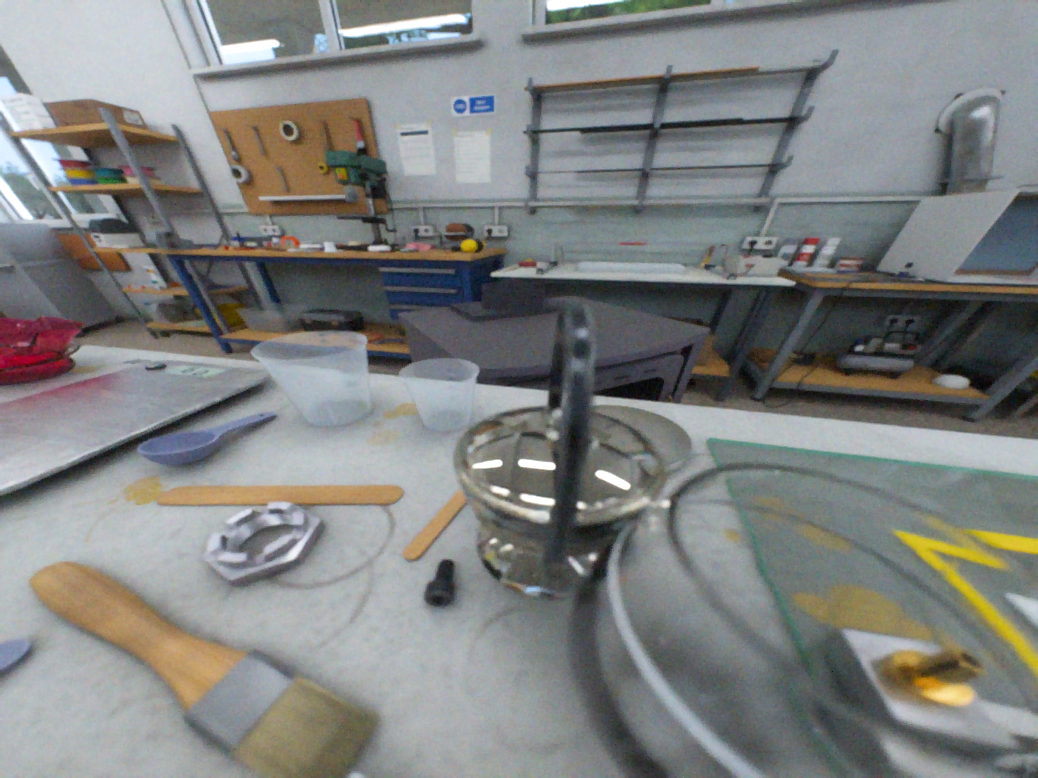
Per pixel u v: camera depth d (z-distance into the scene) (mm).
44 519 204
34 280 2706
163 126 2329
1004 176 1495
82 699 126
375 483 233
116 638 140
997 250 1532
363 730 116
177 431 293
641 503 117
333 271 2710
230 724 115
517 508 114
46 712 123
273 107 2088
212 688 124
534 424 147
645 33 1573
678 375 702
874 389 1720
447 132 1979
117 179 2356
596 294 2346
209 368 383
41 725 120
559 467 92
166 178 2556
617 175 1918
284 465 251
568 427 89
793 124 1594
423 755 113
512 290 728
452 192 2165
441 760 112
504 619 152
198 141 2336
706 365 1914
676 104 1692
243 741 112
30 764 111
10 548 186
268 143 2221
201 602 159
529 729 119
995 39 1369
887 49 1445
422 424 303
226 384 344
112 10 1993
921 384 1745
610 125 1796
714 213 1922
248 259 2051
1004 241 1509
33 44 2203
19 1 2074
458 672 134
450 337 570
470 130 1948
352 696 127
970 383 2119
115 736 117
